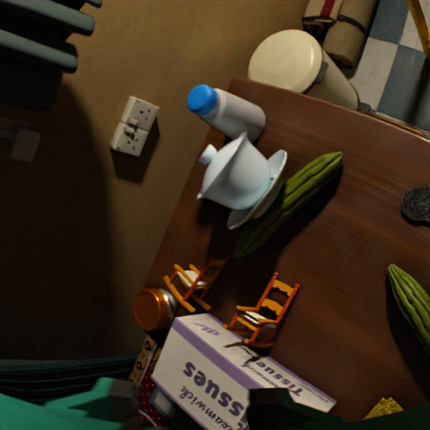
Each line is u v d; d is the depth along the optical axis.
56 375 0.915
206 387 0.397
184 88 0.977
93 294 1.067
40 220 0.835
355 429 0.071
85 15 0.514
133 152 0.922
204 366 0.404
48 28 0.552
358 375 0.349
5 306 0.840
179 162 1.090
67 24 0.478
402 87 1.040
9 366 0.792
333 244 0.399
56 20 0.461
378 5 1.103
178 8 0.831
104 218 0.982
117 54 0.786
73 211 0.899
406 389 0.307
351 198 0.392
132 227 1.070
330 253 0.400
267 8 1.036
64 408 0.085
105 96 0.821
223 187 0.388
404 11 1.030
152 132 0.972
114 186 0.961
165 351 0.449
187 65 0.945
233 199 0.398
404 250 0.342
